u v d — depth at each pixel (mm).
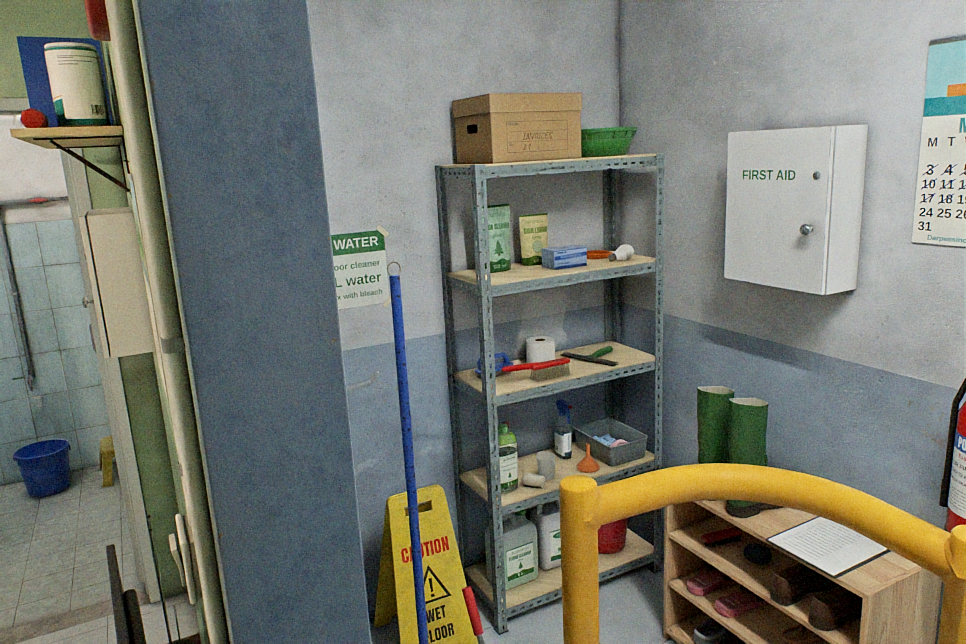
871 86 1899
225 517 626
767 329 2334
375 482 2631
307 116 597
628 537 3040
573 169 2405
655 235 2755
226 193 578
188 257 573
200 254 577
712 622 2499
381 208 2450
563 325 2900
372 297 2493
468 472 2791
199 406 599
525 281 2397
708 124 2430
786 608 2031
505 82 2581
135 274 2067
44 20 2401
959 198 1739
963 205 1733
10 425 4060
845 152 1900
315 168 607
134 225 2042
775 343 2314
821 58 2017
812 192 1938
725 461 2265
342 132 2340
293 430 641
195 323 585
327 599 688
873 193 1939
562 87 2696
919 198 1826
